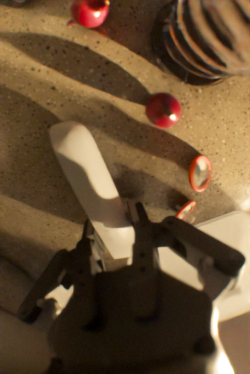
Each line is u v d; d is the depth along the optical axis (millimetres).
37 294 75
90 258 87
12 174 136
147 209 159
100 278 78
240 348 181
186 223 92
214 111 104
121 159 129
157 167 132
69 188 145
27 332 211
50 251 208
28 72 87
